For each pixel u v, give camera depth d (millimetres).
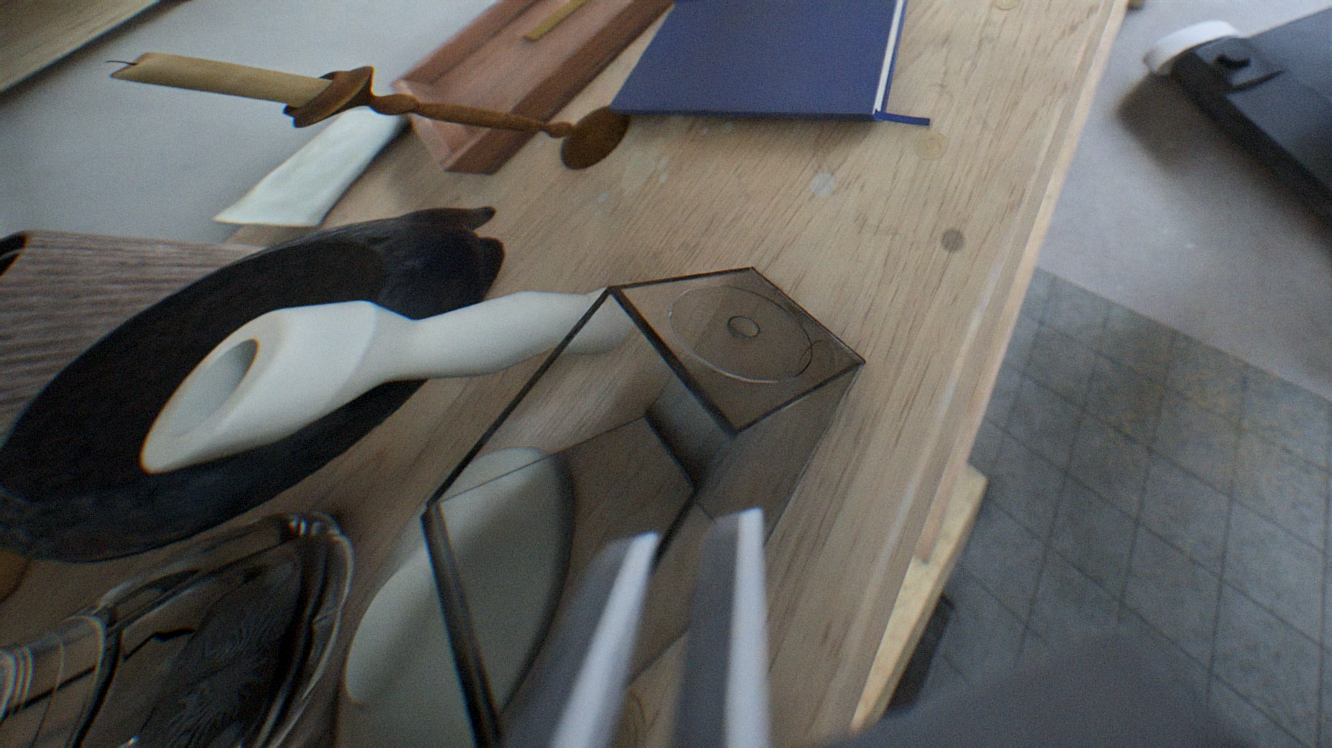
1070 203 898
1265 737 487
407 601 150
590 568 68
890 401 160
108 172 335
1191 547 583
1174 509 607
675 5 360
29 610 219
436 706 137
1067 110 225
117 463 128
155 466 112
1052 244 861
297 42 395
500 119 259
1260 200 798
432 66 429
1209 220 804
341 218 348
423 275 178
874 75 242
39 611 217
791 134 255
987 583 619
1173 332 723
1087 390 712
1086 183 913
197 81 173
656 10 383
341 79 203
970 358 166
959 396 166
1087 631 567
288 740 154
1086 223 866
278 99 191
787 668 128
